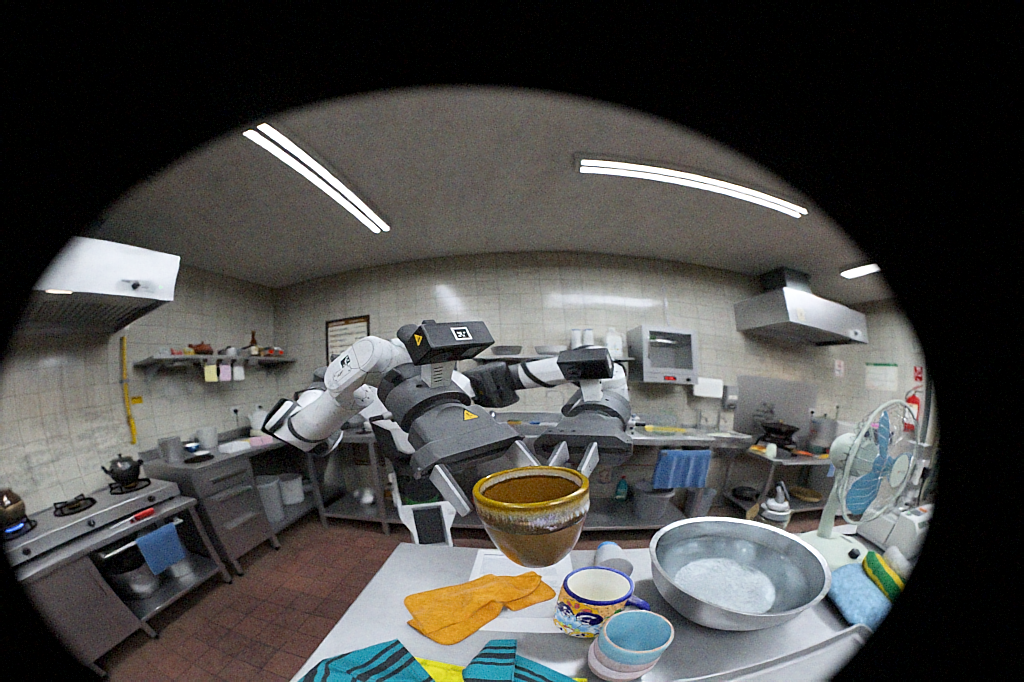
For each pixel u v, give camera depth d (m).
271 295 2.299
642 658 0.199
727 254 1.335
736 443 1.733
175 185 0.468
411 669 0.272
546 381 0.786
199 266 1.409
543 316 2.072
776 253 1.050
